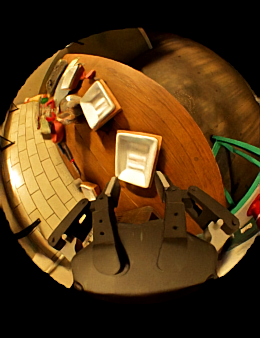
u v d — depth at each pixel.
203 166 0.168
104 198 0.069
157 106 0.157
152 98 0.151
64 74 0.157
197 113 0.702
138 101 0.165
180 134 0.164
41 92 0.235
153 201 0.268
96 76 0.155
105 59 0.111
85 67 0.136
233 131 0.537
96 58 0.108
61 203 0.306
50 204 0.253
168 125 0.167
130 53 0.416
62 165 0.407
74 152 0.334
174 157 0.190
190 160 0.177
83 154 0.310
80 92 0.199
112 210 0.075
